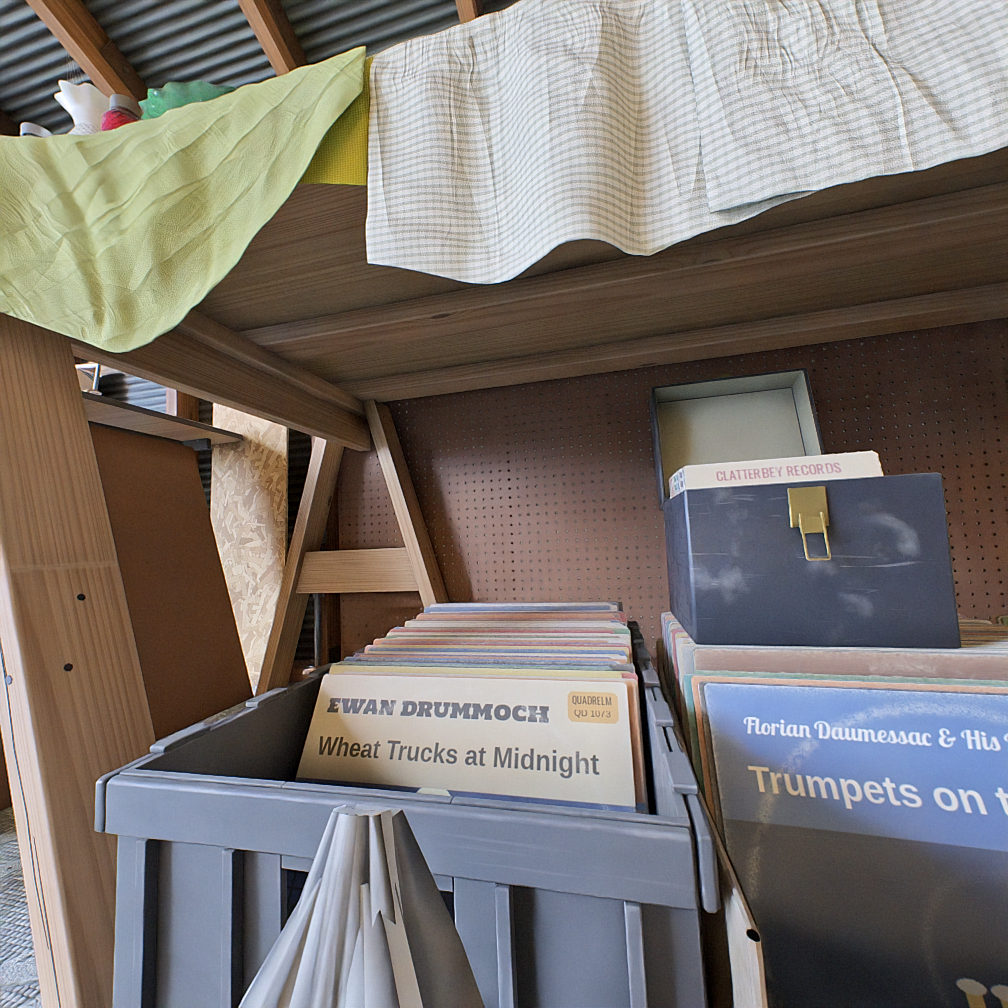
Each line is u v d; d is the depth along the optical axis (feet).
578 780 1.216
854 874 0.984
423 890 0.471
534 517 3.945
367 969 0.393
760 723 1.144
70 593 1.369
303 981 0.403
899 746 1.057
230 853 0.869
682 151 1.161
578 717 1.297
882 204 2.076
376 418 4.026
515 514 3.989
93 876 1.203
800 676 1.240
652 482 3.714
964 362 3.232
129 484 3.837
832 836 1.019
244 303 2.645
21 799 1.186
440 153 1.316
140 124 1.485
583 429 3.880
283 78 1.435
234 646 4.237
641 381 3.781
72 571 1.394
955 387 3.237
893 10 1.019
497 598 4.183
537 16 1.246
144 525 3.834
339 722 1.447
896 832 0.996
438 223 1.317
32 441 1.417
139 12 4.654
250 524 4.791
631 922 0.697
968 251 2.474
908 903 0.946
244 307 2.688
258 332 2.931
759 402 2.170
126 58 4.990
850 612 1.280
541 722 1.312
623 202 1.171
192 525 4.267
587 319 3.015
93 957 1.153
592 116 1.138
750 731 1.141
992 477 3.155
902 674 1.200
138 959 0.902
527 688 1.371
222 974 0.857
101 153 1.413
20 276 1.350
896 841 0.990
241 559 4.781
